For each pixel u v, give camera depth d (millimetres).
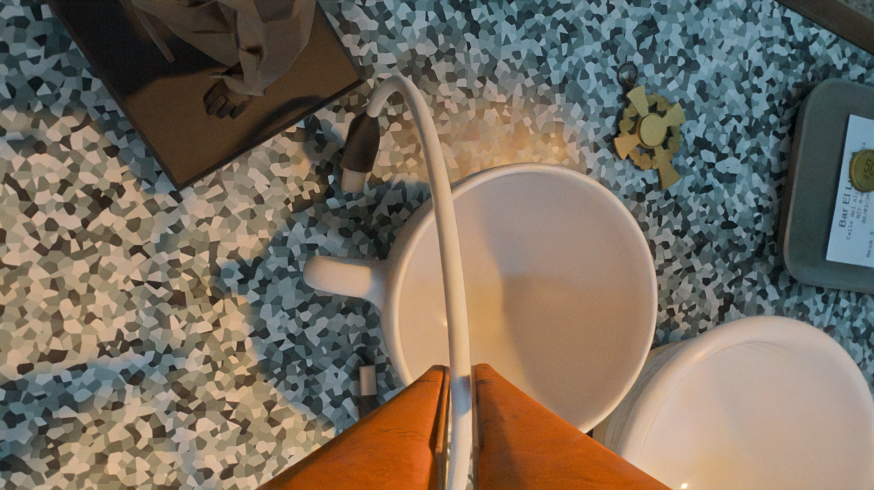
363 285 231
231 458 283
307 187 285
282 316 285
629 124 327
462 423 171
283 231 283
